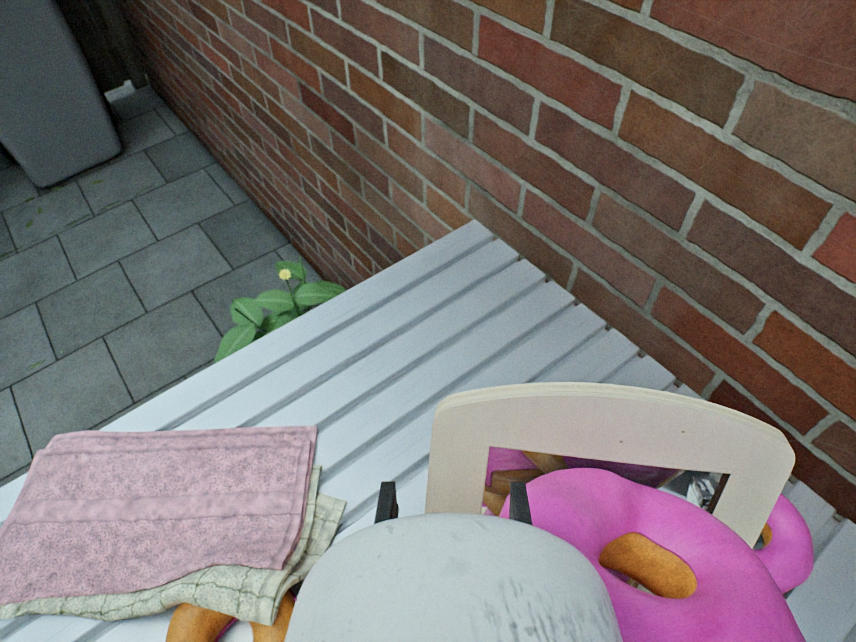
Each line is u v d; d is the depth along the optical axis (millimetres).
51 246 1924
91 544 444
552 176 672
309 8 943
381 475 497
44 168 2053
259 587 391
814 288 466
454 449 227
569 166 640
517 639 97
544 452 222
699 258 557
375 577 111
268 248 1893
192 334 1670
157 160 2221
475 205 842
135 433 520
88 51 2339
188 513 462
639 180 568
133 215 2013
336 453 510
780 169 439
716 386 627
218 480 480
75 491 473
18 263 1875
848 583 433
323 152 1233
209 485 477
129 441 512
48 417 1497
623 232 624
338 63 964
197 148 2264
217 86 1654
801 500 474
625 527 191
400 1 732
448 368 566
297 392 555
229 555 411
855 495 537
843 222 418
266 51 1201
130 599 411
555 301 620
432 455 231
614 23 494
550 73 590
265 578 399
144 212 2022
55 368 1598
